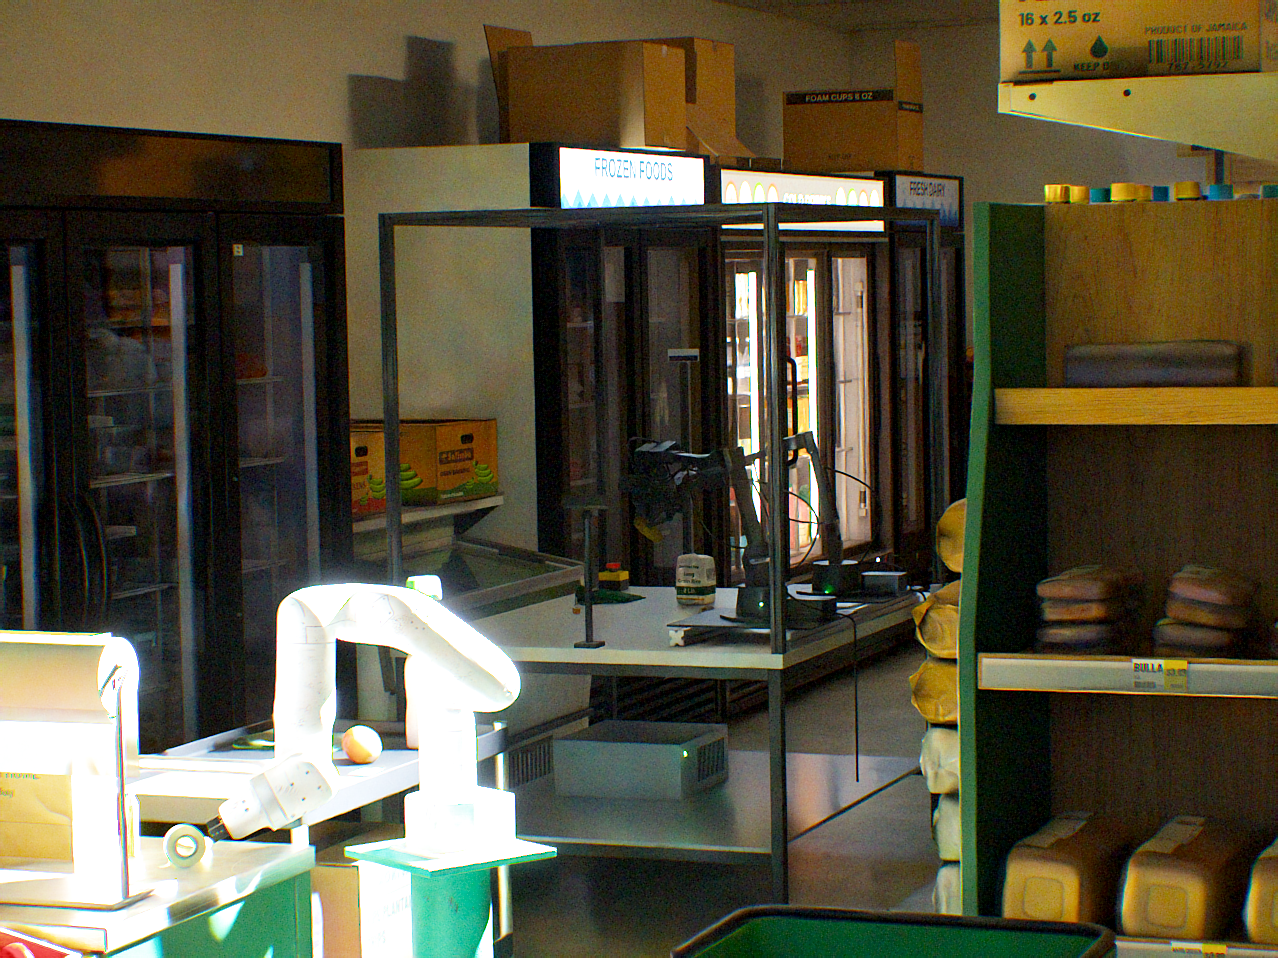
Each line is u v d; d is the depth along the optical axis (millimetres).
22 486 6467
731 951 2293
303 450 7704
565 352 9306
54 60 8395
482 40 11075
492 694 4199
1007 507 3622
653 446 7988
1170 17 3777
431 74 10671
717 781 8314
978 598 3500
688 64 10498
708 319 10500
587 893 7997
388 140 10353
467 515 9324
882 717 11026
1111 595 3511
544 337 9295
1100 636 3503
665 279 10553
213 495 7048
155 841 4285
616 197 9725
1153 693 3420
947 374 13648
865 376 12565
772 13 14074
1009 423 3551
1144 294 3741
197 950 3941
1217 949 3410
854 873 8188
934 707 6231
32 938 3708
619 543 9931
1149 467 3754
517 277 9293
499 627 7998
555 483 9303
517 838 7615
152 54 8887
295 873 4176
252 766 4358
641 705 9964
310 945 4228
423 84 10610
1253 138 3719
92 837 4206
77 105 8507
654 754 8074
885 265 12529
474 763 4310
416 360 9437
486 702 4205
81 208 6552
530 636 7784
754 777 8405
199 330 7021
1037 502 3761
